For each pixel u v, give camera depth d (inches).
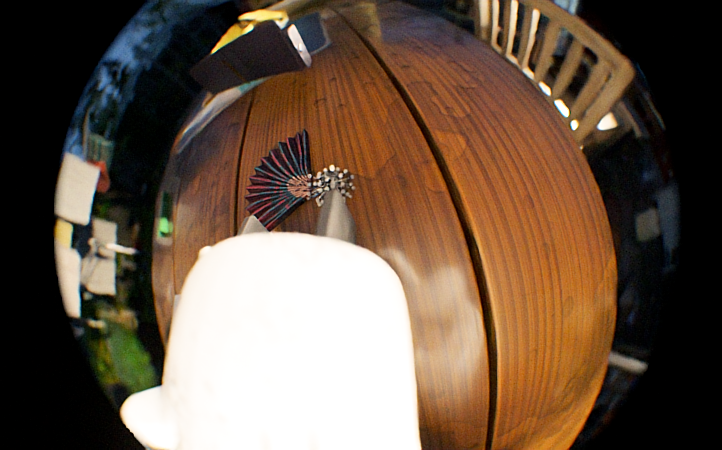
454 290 2.60
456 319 2.49
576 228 2.16
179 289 4.06
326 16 7.13
